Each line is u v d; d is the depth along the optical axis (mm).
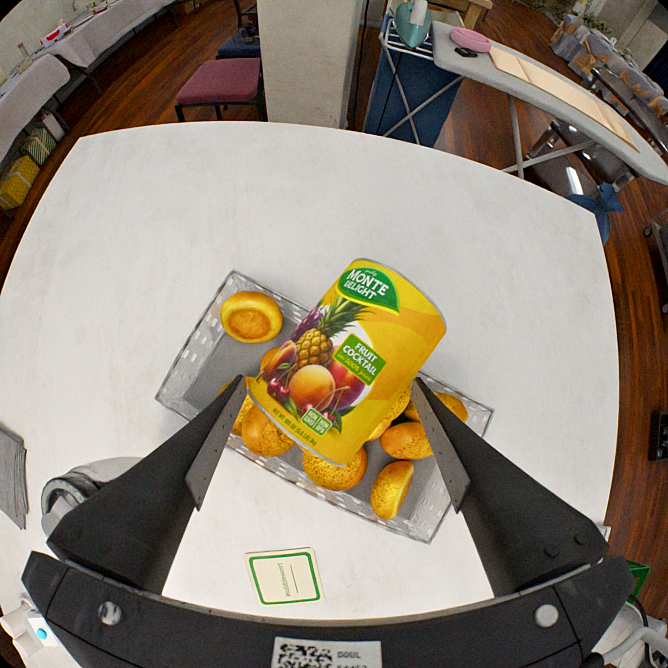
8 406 322
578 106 541
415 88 981
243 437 305
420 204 461
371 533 346
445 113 1080
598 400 413
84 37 925
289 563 326
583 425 401
